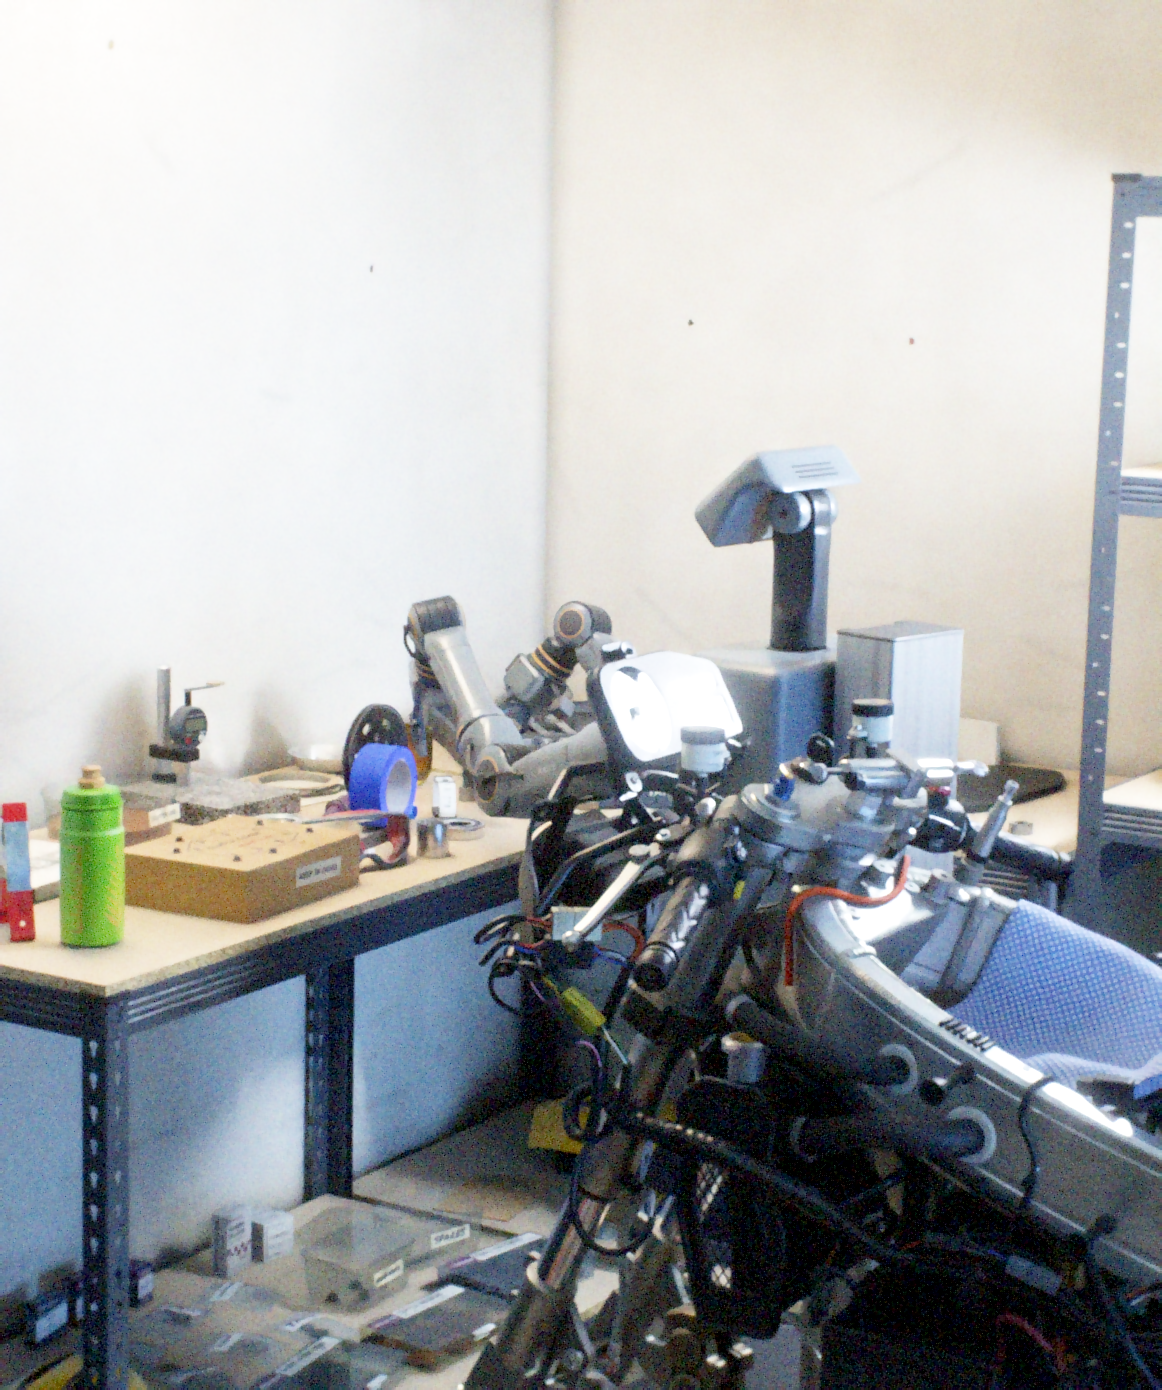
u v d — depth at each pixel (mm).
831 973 2640
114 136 3949
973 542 4551
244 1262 4274
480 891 3794
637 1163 2849
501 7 4694
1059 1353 2490
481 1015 4976
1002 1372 2530
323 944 3510
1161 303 4335
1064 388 4435
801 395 4677
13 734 3907
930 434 4565
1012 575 4523
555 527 4965
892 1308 2656
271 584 4347
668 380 4806
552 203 4879
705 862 2612
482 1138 4886
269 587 4344
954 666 3445
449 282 4654
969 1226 2662
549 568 4984
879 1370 2546
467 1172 4716
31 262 3839
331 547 4464
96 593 4017
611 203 4818
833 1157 2779
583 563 4945
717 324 4742
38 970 3230
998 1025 2825
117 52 3937
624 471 4876
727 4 4653
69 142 3876
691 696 2906
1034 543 4496
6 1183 3998
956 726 3464
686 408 4795
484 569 4831
